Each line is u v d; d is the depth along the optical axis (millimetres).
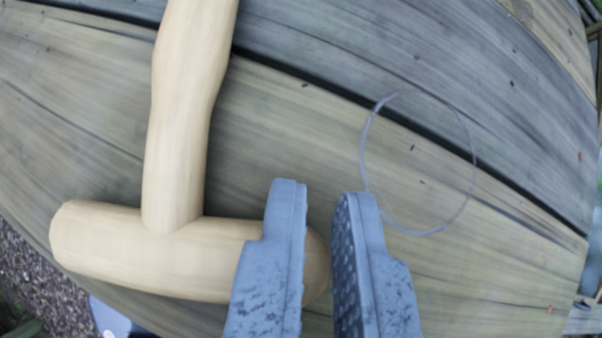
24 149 89
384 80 111
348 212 67
